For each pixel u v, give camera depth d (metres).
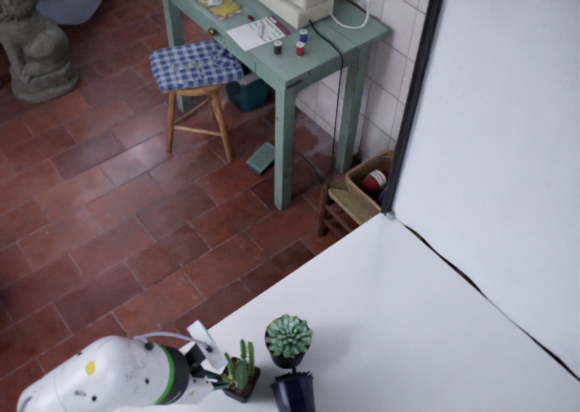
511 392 1.361
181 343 2.166
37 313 2.217
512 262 1.374
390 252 1.596
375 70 2.352
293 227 2.511
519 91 1.130
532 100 1.119
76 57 3.169
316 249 2.445
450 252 1.560
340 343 1.426
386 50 2.243
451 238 1.525
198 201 2.580
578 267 1.223
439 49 1.232
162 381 0.934
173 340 2.172
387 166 2.303
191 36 3.310
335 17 2.160
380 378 1.374
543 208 1.218
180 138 2.813
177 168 2.694
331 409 1.325
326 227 2.517
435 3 1.147
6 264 2.346
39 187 2.599
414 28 2.069
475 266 1.511
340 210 2.449
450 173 1.406
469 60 1.191
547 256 1.272
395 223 1.657
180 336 0.979
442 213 1.503
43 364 2.093
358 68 2.241
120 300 2.267
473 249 1.484
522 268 1.356
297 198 2.609
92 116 2.888
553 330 1.381
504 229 1.354
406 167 1.520
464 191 1.395
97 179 2.639
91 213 2.520
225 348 1.408
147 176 2.659
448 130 1.342
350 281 1.535
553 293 1.318
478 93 1.212
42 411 0.869
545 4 0.992
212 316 2.240
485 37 1.130
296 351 1.301
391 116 2.415
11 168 2.663
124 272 2.345
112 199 2.571
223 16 2.131
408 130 1.424
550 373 1.392
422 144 1.426
